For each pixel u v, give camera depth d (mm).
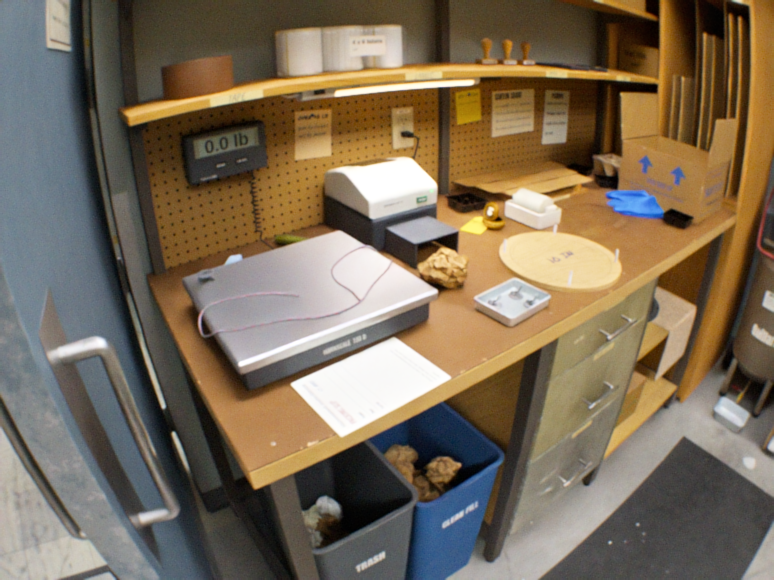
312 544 1167
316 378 775
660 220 1351
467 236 1235
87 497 375
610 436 1487
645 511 1462
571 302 954
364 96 1240
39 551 1279
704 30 1409
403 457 1385
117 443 548
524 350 864
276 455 638
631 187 1501
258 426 686
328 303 831
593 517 1483
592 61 1752
